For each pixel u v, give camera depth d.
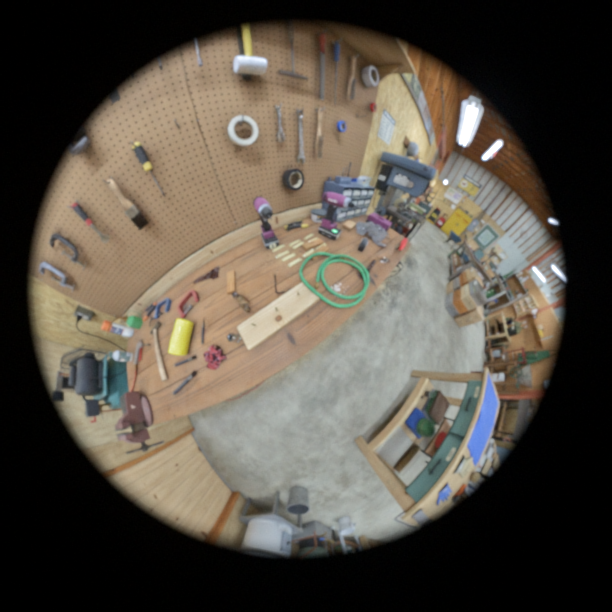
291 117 0.187
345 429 0.606
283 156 0.337
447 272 1.611
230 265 0.509
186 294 0.400
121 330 0.214
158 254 0.309
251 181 0.371
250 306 0.397
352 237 0.607
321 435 0.595
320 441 0.556
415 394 0.534
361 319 1.218
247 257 0.532
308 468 0.365
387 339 1.063
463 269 1.056
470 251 0.914
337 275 0.460
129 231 0.155
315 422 0.680
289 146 0.304
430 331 1.014
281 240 0.591
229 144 0.200
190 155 0.156
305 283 0.381
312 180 0.514
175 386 0.217
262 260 0.515
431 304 1.228
